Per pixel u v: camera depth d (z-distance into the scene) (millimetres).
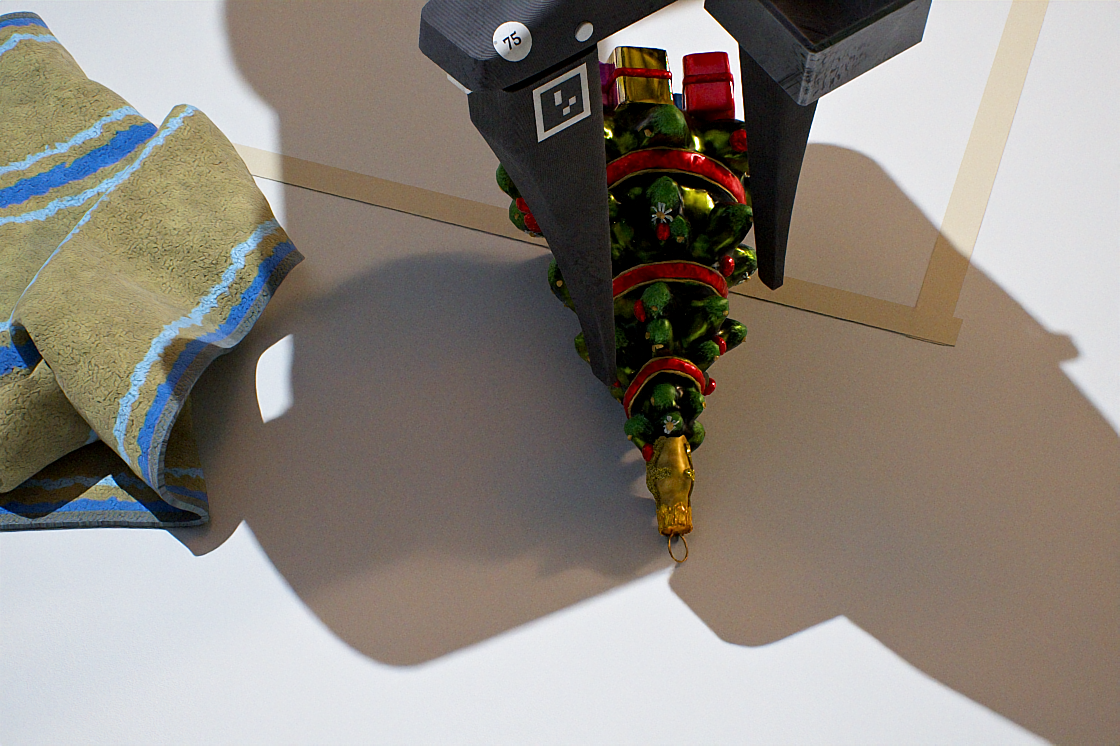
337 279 942
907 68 1016
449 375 914
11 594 852
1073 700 832
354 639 843
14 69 987
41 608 849
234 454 890
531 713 826
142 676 833
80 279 887
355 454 891
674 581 859
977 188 975
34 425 861
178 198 935
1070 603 856
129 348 864
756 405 907
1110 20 1036
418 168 978
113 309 877
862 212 967
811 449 895
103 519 869
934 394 912
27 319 865
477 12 753
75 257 899
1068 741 822
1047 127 997
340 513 875
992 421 904
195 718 823
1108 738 823
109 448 888
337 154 982
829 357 922
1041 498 883
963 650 843
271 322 928
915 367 919
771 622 849
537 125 774
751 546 869
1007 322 933
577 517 875
